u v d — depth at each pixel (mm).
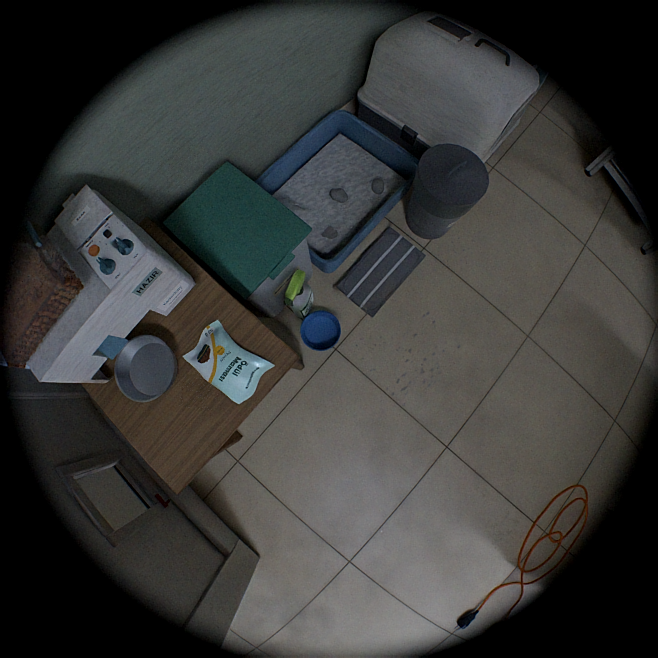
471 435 926
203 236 704
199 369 550
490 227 1046
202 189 726
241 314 584
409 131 933
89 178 522
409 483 903
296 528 880
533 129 1128
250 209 715
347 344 976
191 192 784
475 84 702
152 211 720
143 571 536
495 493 895
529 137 1120
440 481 903
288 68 720
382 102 929
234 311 585
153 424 548
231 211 715
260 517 886
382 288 1000
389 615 830
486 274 1016
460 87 726
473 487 899
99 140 484
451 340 977
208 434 545
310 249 907
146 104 510
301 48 696
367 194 1021
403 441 925
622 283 1013
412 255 1019
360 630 821
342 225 1001
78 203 437
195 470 534
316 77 825
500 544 866
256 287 685
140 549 582
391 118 948
